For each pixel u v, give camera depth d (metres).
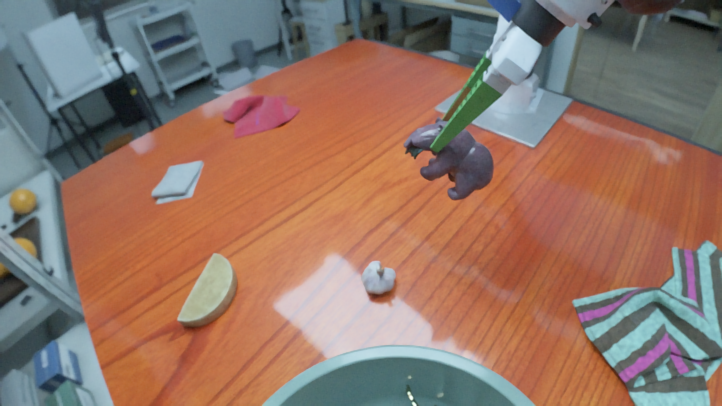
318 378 0.313
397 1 1.945
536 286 0.526
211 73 2.823
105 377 0.369
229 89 2.487
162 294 0.496
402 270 0.555
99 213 0.638
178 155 0.814
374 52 1.345
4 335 0.481
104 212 0.641
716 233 0.591
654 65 3.259
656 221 0.625
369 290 0.500
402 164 0.775
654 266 0.543
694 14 4.633
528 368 0.424
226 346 0.438
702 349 0.397
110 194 0.690
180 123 0.947
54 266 0.655
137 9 2.254
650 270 0.537
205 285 0.487
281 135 0.876
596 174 0.742
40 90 1.827
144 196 0.687
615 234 0.604
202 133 0.896
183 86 2.890
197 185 0.719
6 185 0.873
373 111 0.965
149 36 2.435
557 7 0.269
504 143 0.837
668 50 3.703
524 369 0.423
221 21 2.944
